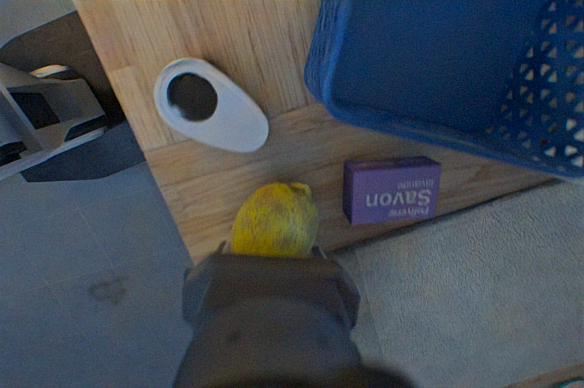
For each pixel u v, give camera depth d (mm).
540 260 364
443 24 257
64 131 638
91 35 240
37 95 685
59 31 843
